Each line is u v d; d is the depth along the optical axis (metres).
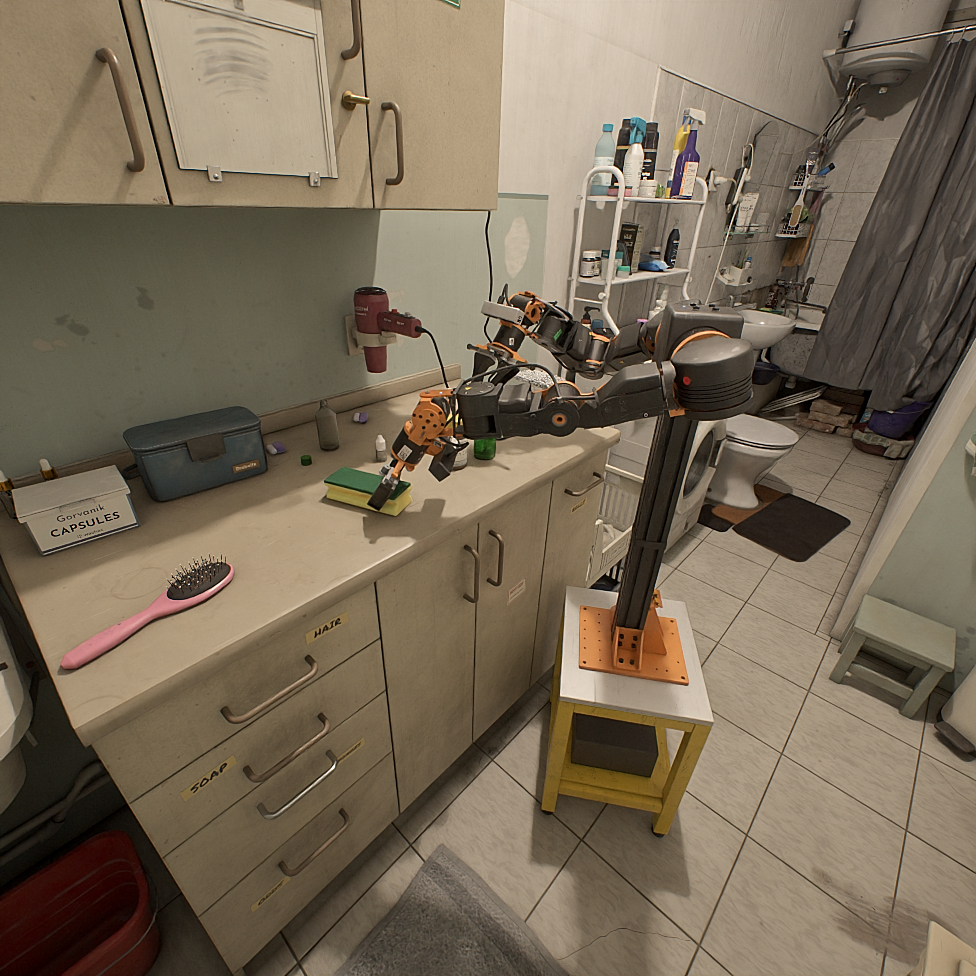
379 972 1.025
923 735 1.543
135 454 0.866
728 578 2.164
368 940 1.068
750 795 1.367
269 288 1.091
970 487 1.460
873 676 1.619
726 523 2.532
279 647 0.729
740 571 2.208
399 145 0.754
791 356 3.630
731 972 1.049
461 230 1.418
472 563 1.029
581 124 1.619
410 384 1.466
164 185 0.596
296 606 0.705
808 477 3.008
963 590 1.559
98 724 0.551
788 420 3.814
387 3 0.703
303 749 0.795
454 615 1.051
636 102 1.783
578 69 1.522
